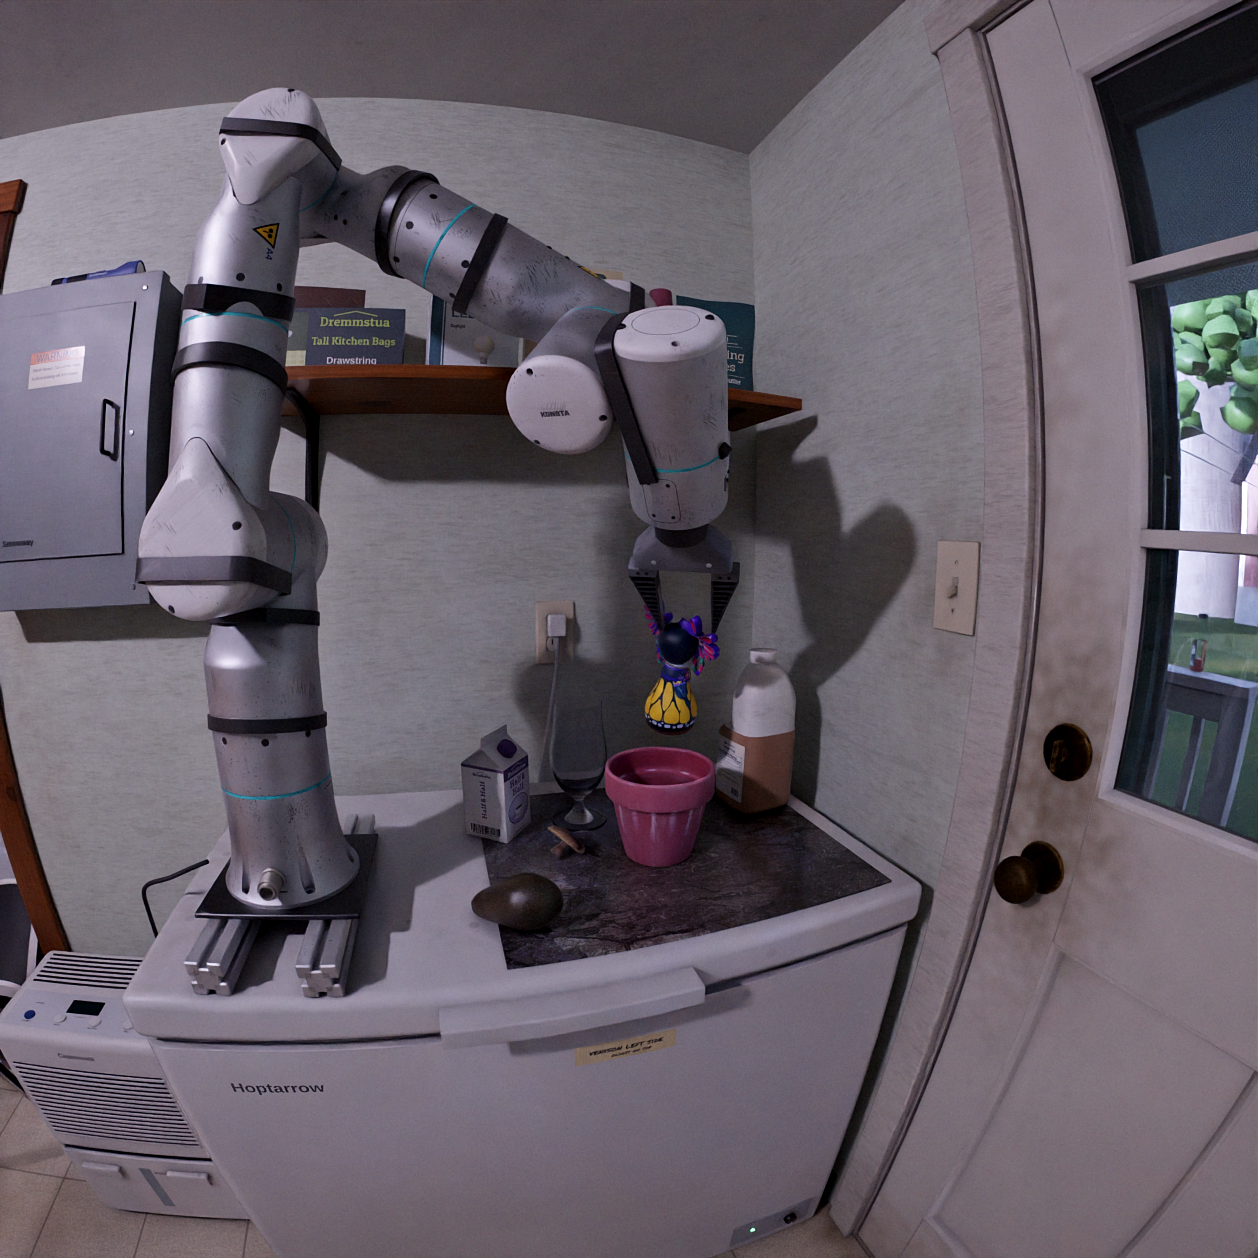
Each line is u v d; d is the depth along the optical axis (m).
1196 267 0.342
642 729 1.137
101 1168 0.540
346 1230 0.484
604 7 0.629
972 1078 0.586
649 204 0.993
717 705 1.181
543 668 1.061
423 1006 0.475
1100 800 0.482
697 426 0.476
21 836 0.753
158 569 0.403
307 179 0.422
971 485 0.641
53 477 0.659
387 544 0.947
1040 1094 0.495
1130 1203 0.335
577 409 0.485
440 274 0.503
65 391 0.644
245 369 0.417
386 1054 0.473
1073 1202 0.400
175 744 0.866
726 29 0.670
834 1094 0.692
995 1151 0.533
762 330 1.072
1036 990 0.524
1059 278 0.478
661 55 0.743
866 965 0.653
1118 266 0.410
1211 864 0.356
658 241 1.010
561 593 1.052
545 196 0.932
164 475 0.788
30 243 0.632
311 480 0.878
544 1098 0.536
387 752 0.992
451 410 0.918
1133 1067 0.393
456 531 0.980
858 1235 0.733
